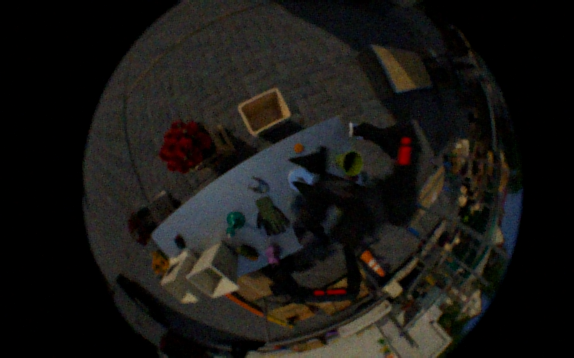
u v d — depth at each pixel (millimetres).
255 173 619
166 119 747
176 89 689
